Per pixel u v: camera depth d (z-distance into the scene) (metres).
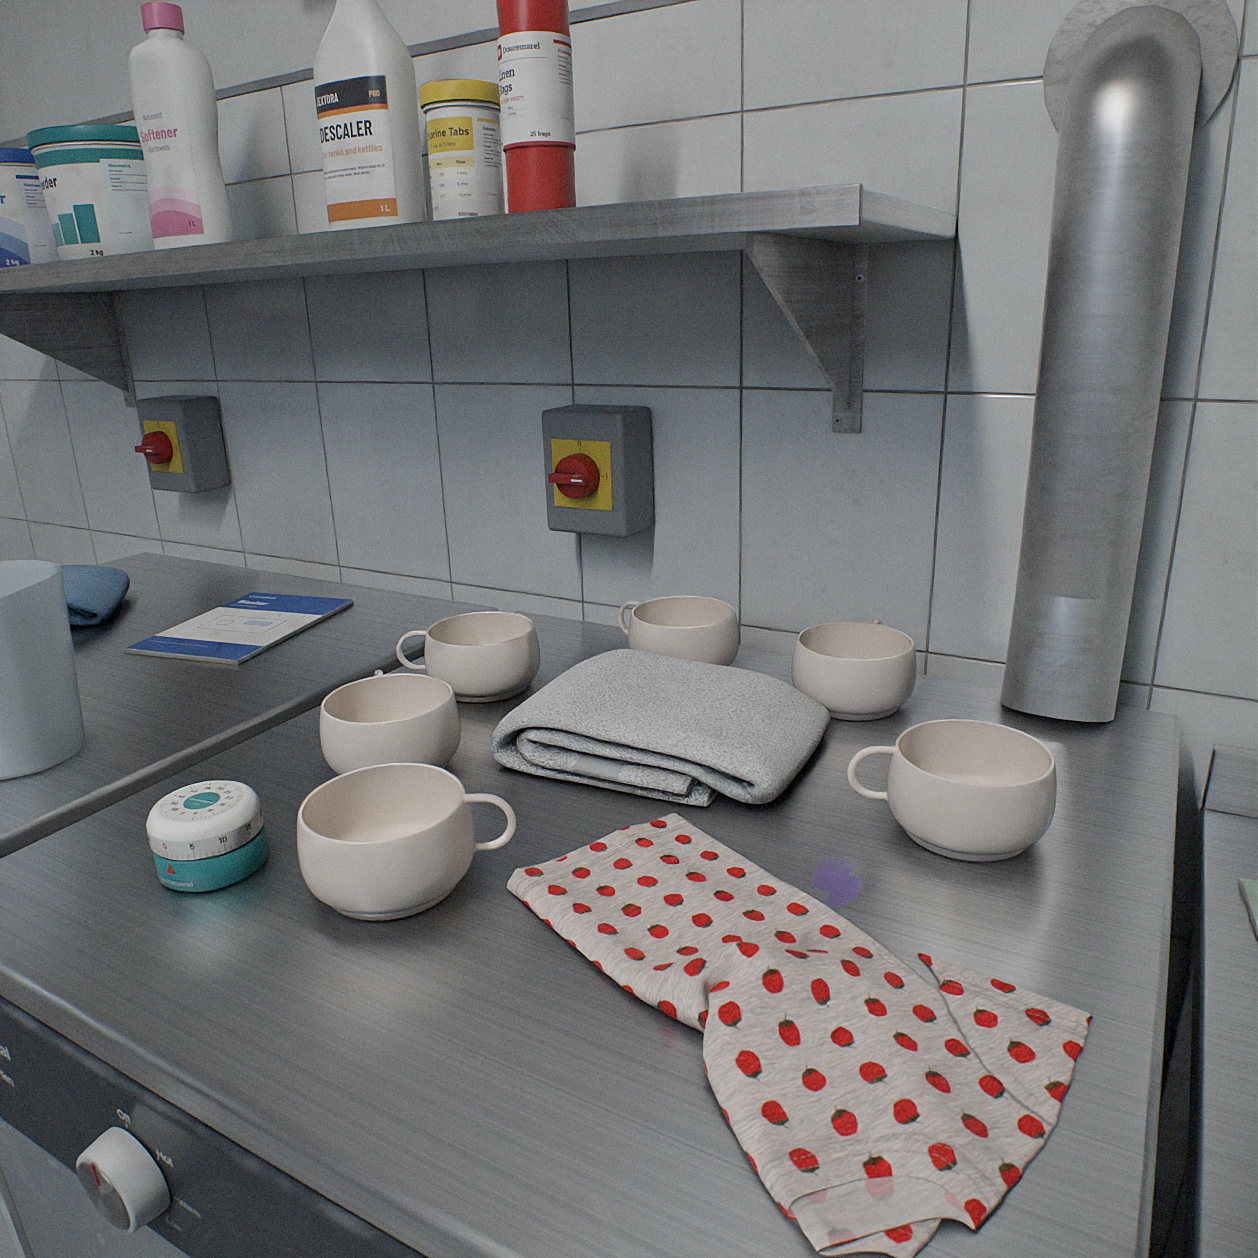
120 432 1.473
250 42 1.128
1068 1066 0.423
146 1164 0.472
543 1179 0.379
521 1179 0.379
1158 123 0.628
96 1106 0.496
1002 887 0.559
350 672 0.925
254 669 0.940
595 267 0.984
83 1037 0.480
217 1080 0.432
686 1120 0.405
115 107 1.277
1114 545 0.722
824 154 0.840
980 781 0.655
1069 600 0.742
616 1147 0.393
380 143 0.860
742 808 0.657
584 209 0.665
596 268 0.984
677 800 0.661
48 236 1.195
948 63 0.769
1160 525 0.794
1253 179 0.692
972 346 0.827
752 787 0.644
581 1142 0.396
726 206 0.614
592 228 0.666
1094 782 0.674
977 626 0.898
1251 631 0.783
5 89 1.384
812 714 0.742
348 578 1.309
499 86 0.738
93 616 1.099
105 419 1.483
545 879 0.568
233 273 1.011
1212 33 0.671
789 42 0.825
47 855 0.620
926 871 0.577
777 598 0.994
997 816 0.560
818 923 0.529
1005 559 0.867
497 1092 0.423
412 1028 0.463
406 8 1.009
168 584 1.251
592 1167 0.384
